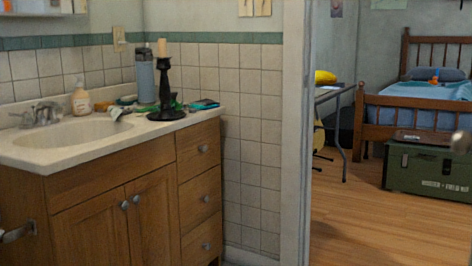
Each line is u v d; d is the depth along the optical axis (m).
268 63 1.803
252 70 1.849
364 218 2.604
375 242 2.321
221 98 1.963
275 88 1.812
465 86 3.909
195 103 1.838
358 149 3.593
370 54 5.373
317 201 2.857
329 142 4.095
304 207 1.919
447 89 4.056
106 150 1.312
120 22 1.960
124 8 1.971
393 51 5.227
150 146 1.519
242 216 2.057
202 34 1.937
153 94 1.907
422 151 2.827
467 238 2.352
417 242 2.316
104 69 1.910
